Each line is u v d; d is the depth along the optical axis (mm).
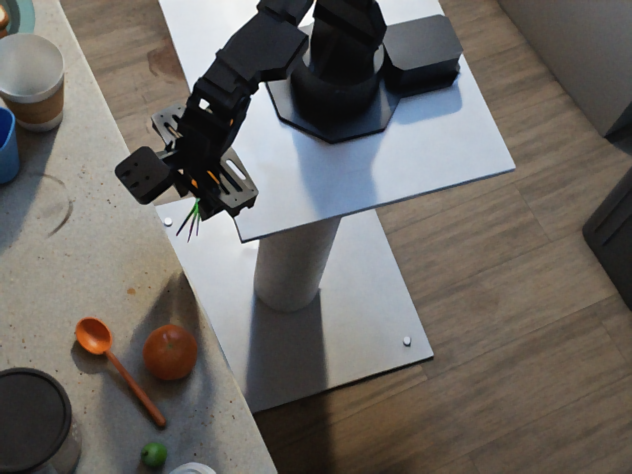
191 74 1379
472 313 2188
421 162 1366
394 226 2259
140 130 2281
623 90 2294
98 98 1254
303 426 2024
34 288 1132
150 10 2434
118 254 1163
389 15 1472
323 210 1312
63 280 1140
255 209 1299
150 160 977
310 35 1335
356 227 2231
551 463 2061
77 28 2381
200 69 1385
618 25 2213
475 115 1413
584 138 2437
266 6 959
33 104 1140
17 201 1176
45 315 1119
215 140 983
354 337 2112
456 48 1393
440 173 1362
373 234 2228
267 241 1845
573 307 2228
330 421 2036
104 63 2348
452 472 2024
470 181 1368
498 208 2317
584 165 2402
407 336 2119
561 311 2219
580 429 2102
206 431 1085
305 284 1974
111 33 2388
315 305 2132
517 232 2295
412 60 1374
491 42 2532
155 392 1096
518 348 2165
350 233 2222
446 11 2558
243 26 957
